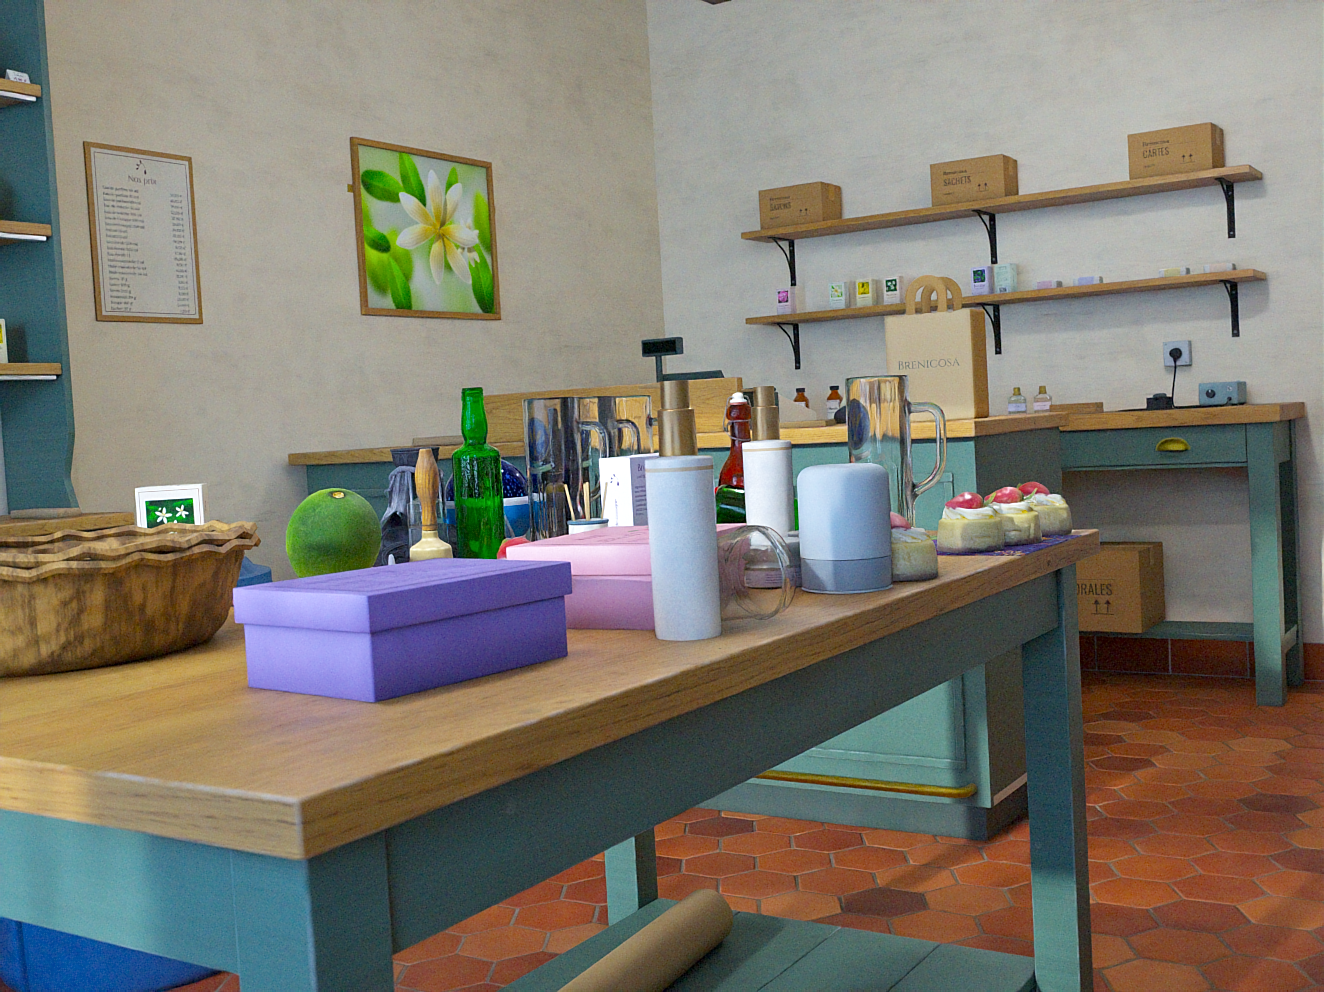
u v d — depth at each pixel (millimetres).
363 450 3895
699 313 5727
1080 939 1851
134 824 773
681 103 5705
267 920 758
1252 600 4666
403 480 1804
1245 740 3860
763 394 1601
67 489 3227
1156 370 4781
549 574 1070
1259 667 4264
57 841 869
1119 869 2872
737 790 3439
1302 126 4487
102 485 3593
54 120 3500
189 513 1516
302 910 743
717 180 5640
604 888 2936
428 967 2555
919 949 1985
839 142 5346
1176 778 3521
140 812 770
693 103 5675
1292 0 4477
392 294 4480
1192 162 4488
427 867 828
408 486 1803
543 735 869
